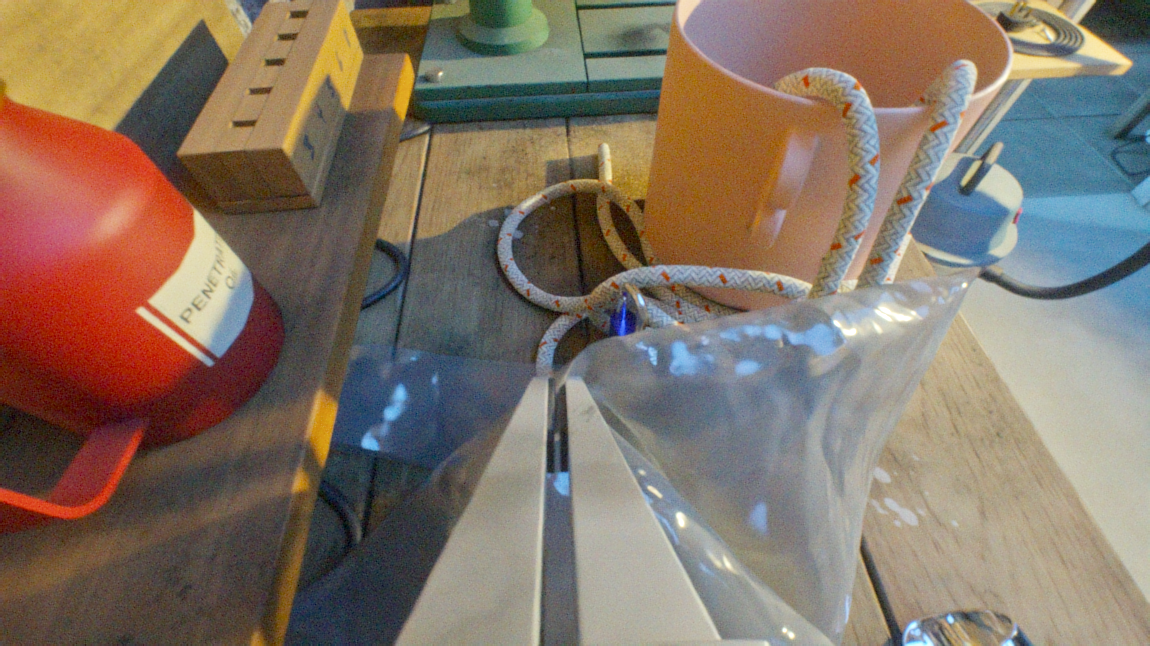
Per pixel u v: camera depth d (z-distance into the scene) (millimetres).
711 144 224
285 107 214
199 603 134
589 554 72
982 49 223
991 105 1118
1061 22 894
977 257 1062
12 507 103
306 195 219
